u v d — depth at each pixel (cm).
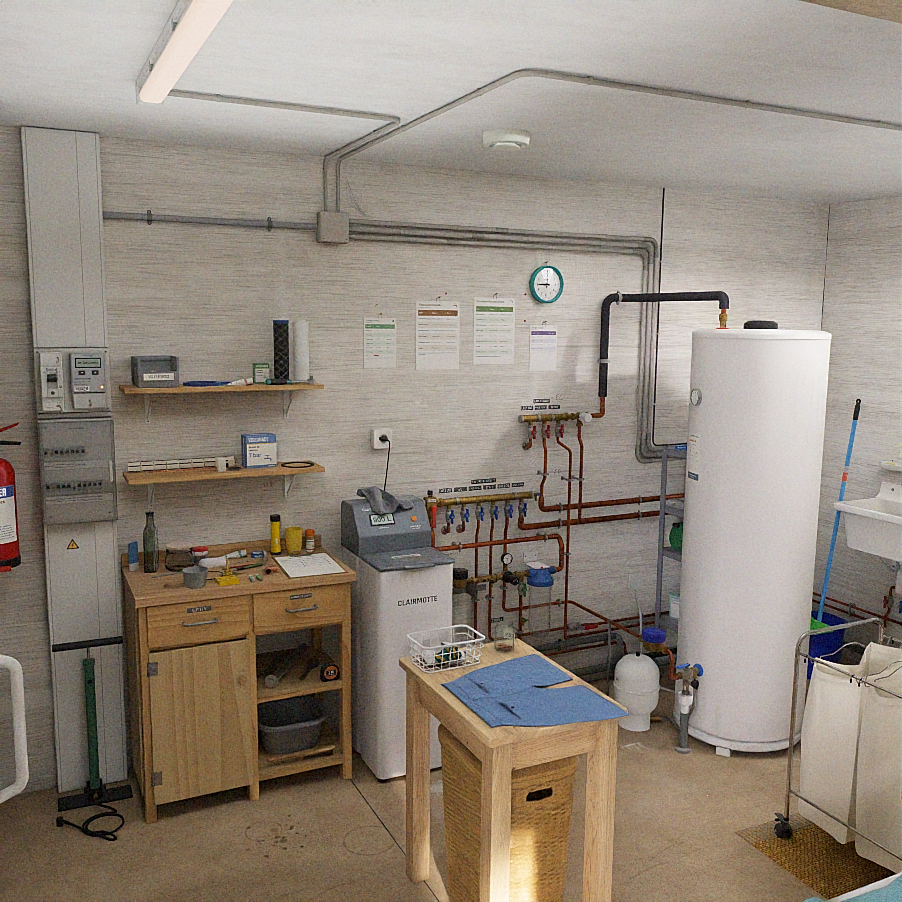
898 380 451.7
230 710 328.5
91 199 319.1
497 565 421.9
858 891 145.2
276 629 332.1
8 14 193.8
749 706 371.6
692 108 272.0
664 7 184.9
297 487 373.7
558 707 249.3
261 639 375.8
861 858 305.9
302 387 348.4
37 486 330.0
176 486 352.0
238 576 334.8
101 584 338.3
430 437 397.6
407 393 389.9
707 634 376.6
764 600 364.7
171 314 342.5
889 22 192.4
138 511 346.9
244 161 346.7
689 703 376.4
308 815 329.4
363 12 190.0
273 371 362.7
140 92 242.4
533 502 426.0
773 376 351.7
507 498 412.9
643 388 443.3
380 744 349.4
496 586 423.2
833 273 483.9
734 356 356.3
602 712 246.5
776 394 352.6
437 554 358.6
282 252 357.9
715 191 444.0
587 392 431.0
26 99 270.3
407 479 395.4
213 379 352.7
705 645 377.8
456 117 287.8
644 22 194.3
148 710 317.0
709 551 372.3
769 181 410.7
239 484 362.8
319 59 224.9
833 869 299.6
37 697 339.8
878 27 195.8
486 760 237.3
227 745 329.8
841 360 482.2
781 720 374.1
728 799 343.8
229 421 357.6
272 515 364.2
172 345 344.2
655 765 369.4
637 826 324.7
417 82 245.7
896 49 211.3
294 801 338.8
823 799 304.4
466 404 403.2
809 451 360.3
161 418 346.0
